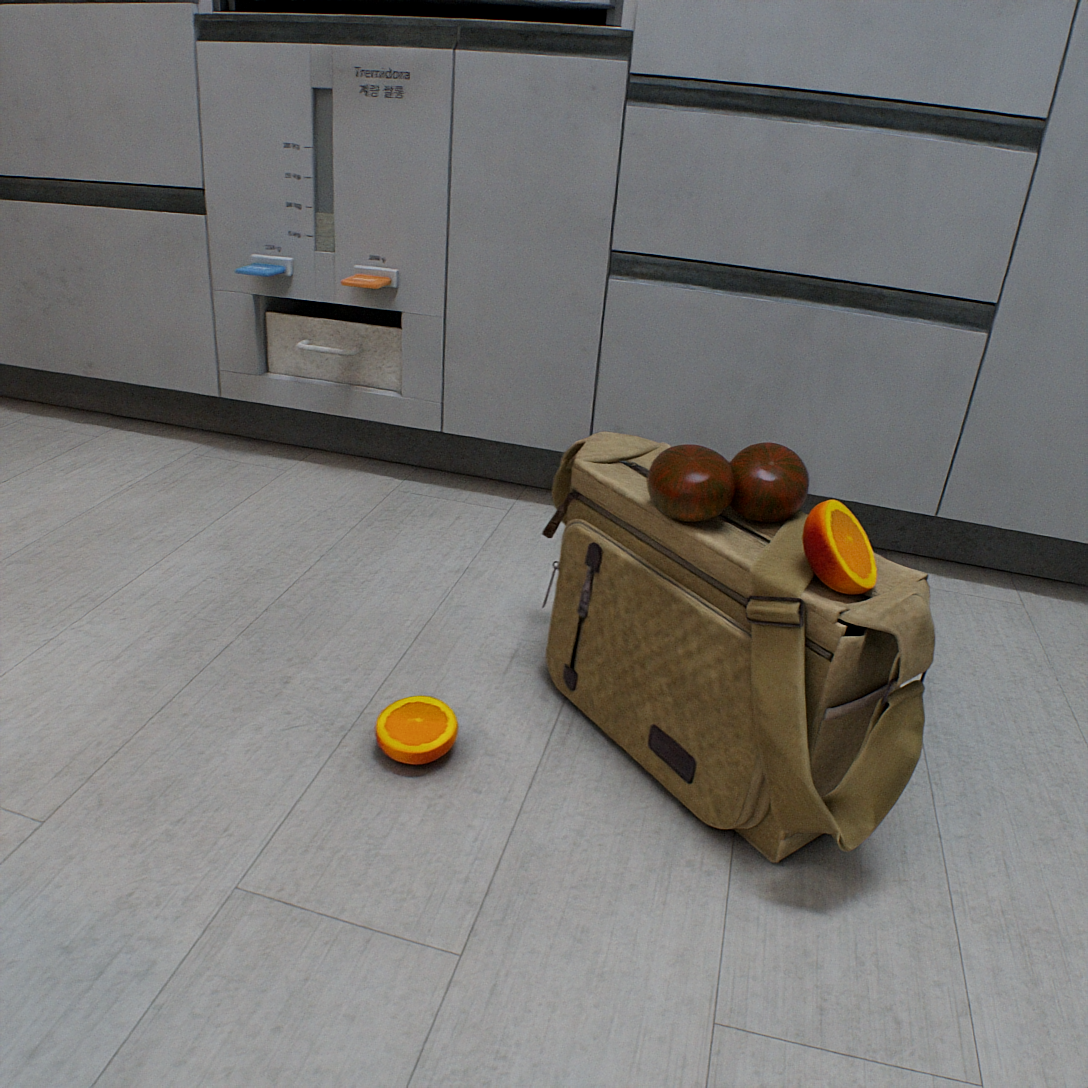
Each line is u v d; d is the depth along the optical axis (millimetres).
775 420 1168
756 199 1051
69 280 1359
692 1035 576
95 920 616
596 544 817
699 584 728
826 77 971
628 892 686
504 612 1054
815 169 1018
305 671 917
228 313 1311
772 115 1010
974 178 976
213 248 1269
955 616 1126
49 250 1343
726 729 708
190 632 962
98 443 1433
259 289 1279
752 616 663
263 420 1474
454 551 1184
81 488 1272
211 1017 558
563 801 774
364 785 772
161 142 1214
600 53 1029
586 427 1244
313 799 751
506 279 1178
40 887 636
